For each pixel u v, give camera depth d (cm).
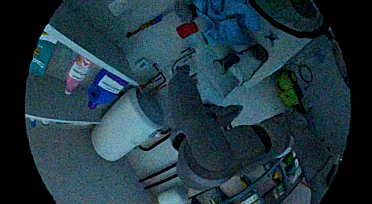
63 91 23.3
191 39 71.7
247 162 7.1
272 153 8.1
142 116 62.1
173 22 50.1
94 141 60.5
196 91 12.5
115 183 65.0
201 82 109.1
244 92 102.9
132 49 50.9
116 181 68.1
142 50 57.1
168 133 106.4
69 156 34.6
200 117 9.8
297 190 35.1
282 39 13.6
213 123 9.6
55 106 16.2
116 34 34.6
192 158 7.2
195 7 26.3
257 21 15.2
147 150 100.5
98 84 31.4
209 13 23.5
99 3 12.9
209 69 106.6
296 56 50.7
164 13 38.9
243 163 7.1
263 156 7.8
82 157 49.0
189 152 7.6
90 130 77.6
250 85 41.5
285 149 8.8
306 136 8.1
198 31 47.2
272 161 70.5
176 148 11.4
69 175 23.2
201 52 81.7
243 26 21.3
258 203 53.5
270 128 9.7
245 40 23.2
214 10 23.0
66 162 27.8
